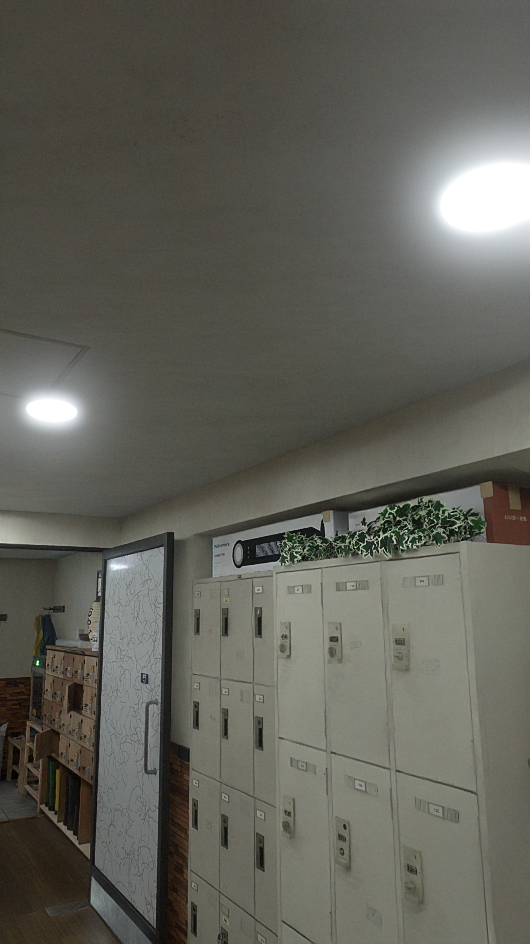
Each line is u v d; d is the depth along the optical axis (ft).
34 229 3.553
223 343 5.069
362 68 2.528
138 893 10.404
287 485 8.444
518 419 5.468
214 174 3.126
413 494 7.389
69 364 5.450
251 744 8.426
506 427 5.565
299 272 4.030
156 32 2.362
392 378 5.864
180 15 2.296
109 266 3.937
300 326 4.785
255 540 9.424
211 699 9.487
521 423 5.438
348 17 2.311
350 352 5.271
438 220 3.497
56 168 3.072
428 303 4.452
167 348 5.152
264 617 8.464
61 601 22.535
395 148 2.965
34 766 19.200
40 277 4.055
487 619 5.224
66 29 2.346
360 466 7.202
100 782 12.458
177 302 4.398
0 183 3.174
